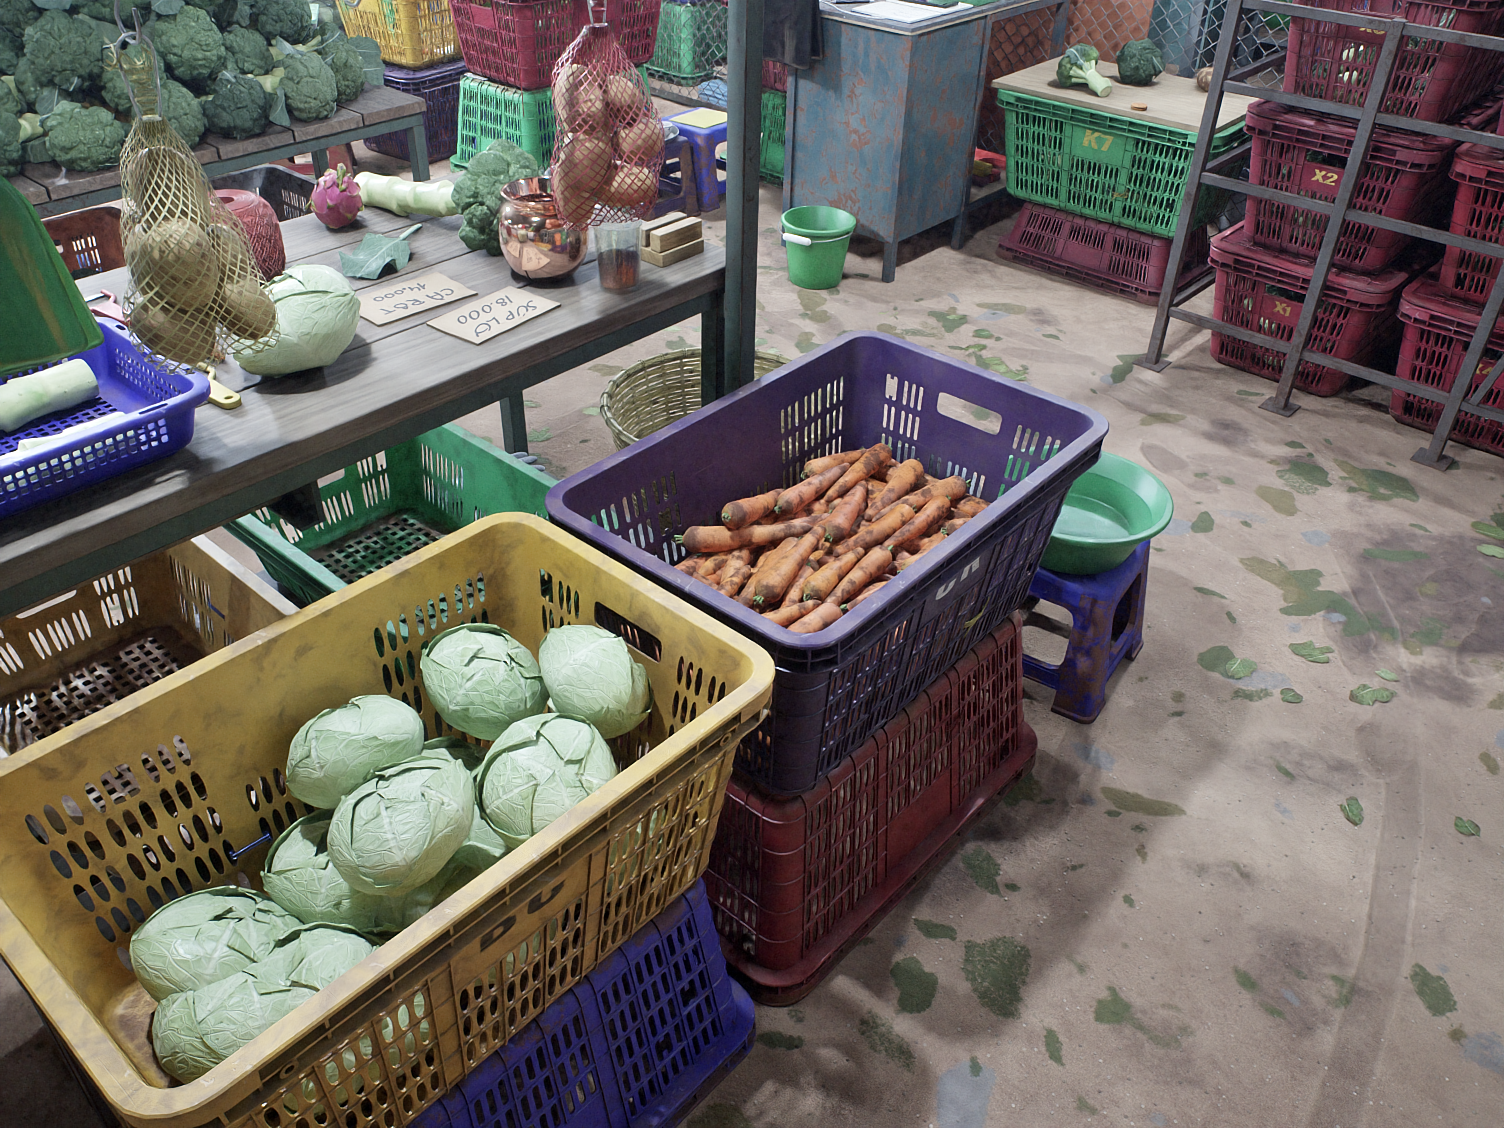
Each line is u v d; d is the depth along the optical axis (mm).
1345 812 2030
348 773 1250
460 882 1289
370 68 3271
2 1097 1583
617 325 1693
